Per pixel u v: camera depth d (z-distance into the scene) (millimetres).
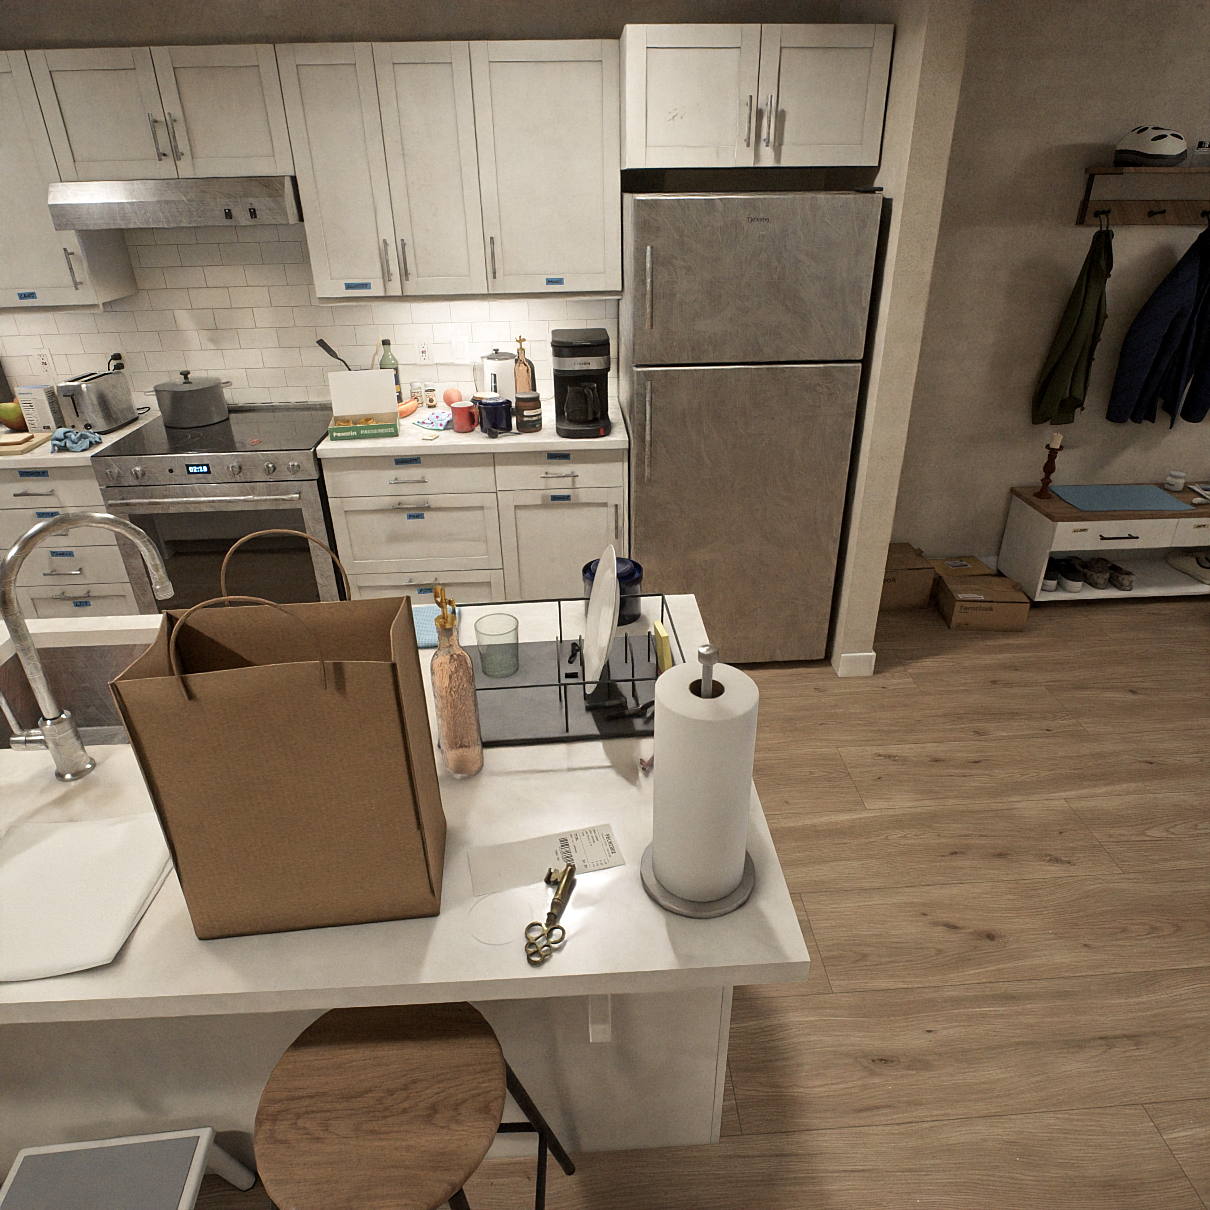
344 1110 1038
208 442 2831
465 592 3091
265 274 3071
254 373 3240
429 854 979
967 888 2168
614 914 990
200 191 2548
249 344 3187
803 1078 1713
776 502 2815
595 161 2683
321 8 2700
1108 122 2993
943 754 2675
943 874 2213
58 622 1677
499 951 944
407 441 2822
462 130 2612
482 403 2920
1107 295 3292
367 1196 947
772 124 2415
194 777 854
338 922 972
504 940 958
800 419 2680
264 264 3055
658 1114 1538
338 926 979
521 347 2933
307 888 944
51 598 3004
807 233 2412
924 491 3656
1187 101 2973
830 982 1920
